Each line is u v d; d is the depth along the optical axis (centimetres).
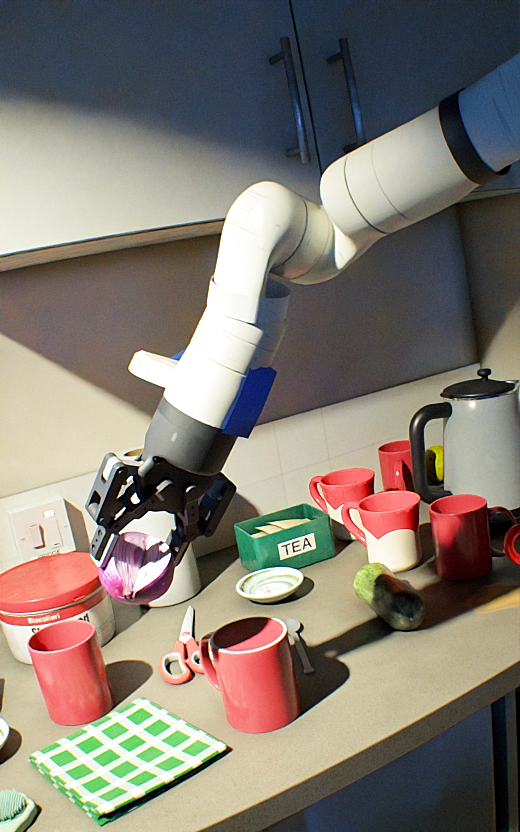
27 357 113.0
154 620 107.3
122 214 87.5
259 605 106.8
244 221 60.3
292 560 116.4
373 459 145.9
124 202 87.5
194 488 69.0
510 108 45.0
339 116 100.8
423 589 102.4
